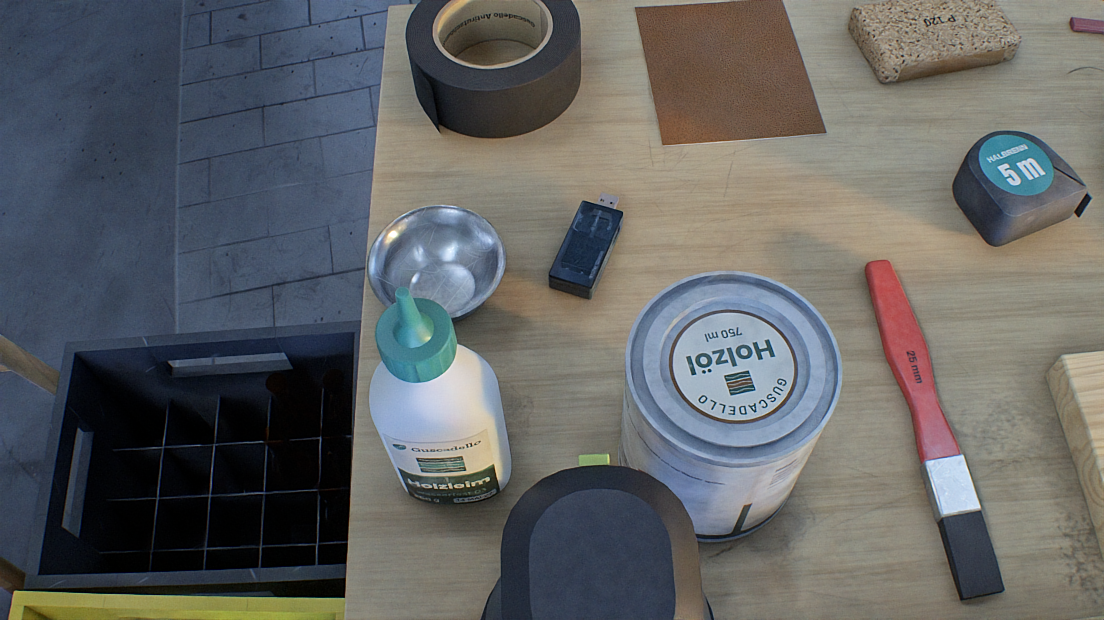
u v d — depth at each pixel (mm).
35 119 1788
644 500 397
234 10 1921
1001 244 611
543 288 615
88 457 1200
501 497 544
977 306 599
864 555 520
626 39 727
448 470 492
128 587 1029
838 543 524
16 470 1410
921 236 628
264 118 1763
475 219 605
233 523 1314
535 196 652
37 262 1611
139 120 1773
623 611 373
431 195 655
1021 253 619
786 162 662
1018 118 680
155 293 1571
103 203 1673
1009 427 556
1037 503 531
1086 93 693
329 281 1574
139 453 1283
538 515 395
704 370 454
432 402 439
